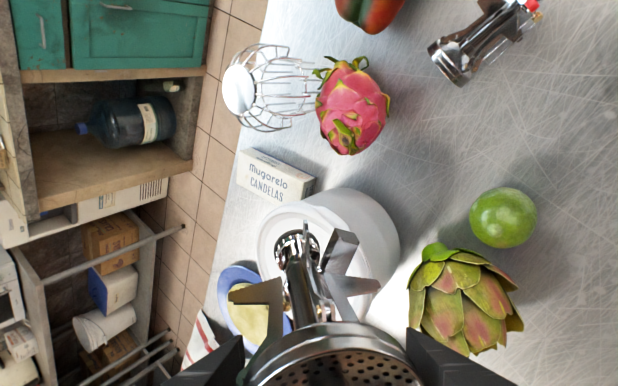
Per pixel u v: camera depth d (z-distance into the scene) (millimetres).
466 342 311
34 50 1267
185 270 2667
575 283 329
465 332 312
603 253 310
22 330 2189
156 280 3032
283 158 513
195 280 2615
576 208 313
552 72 297
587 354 340
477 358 411
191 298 2731
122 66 1526
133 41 1511
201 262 2492
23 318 2111
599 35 274
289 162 508
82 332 2803
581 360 344
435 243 381
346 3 325
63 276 1919
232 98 374
